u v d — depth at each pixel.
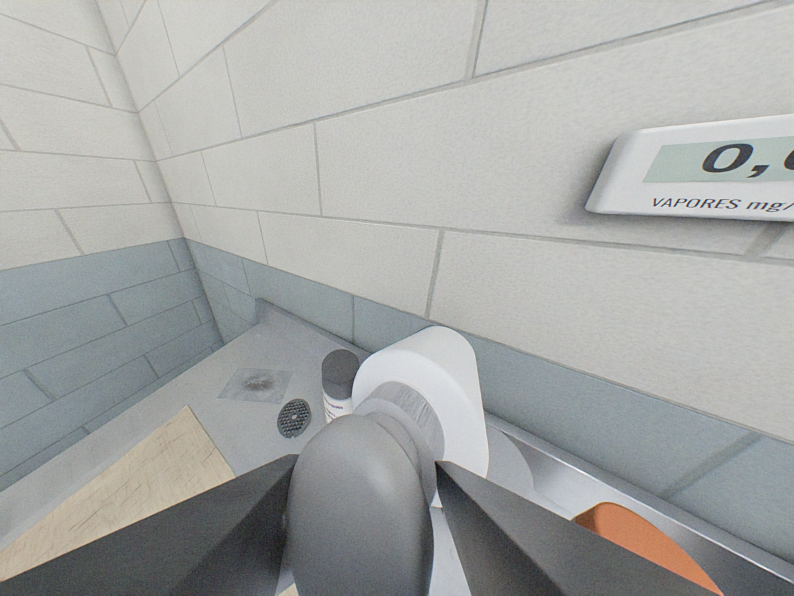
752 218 0.117
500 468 0.189
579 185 0.164
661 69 0.128
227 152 0.427
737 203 0.118
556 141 0.163
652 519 0.202
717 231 0.136
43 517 0.251
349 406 0.292
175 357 0.851
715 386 0.160
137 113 0.628
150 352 0.772
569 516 0.247
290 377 0.430
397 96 0.215
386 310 0.329
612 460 0.219
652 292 0.162
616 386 0.195
